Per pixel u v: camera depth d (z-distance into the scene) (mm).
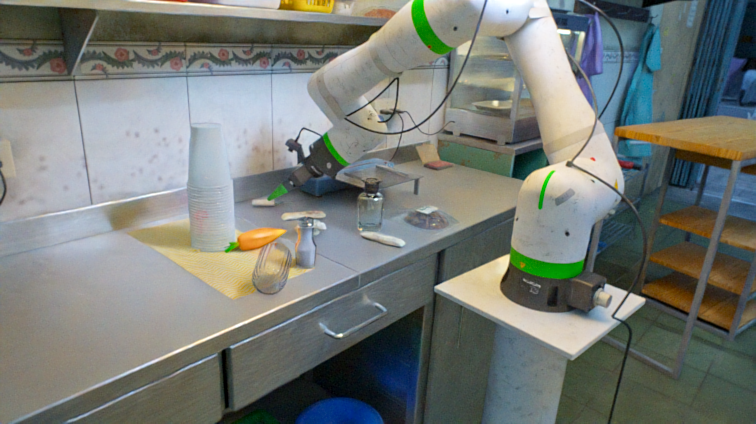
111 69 1128
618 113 3691
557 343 862
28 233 1082
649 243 2780
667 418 1991
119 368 748
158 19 1177
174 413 823
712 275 2628
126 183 1221
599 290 932
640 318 2698
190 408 844
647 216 4280
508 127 1912
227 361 892
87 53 1086
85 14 948
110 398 731
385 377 1582
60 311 880
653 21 3727
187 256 1106
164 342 813
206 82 1303
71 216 1135
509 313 946
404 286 1219
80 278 992
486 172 1908
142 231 1219
